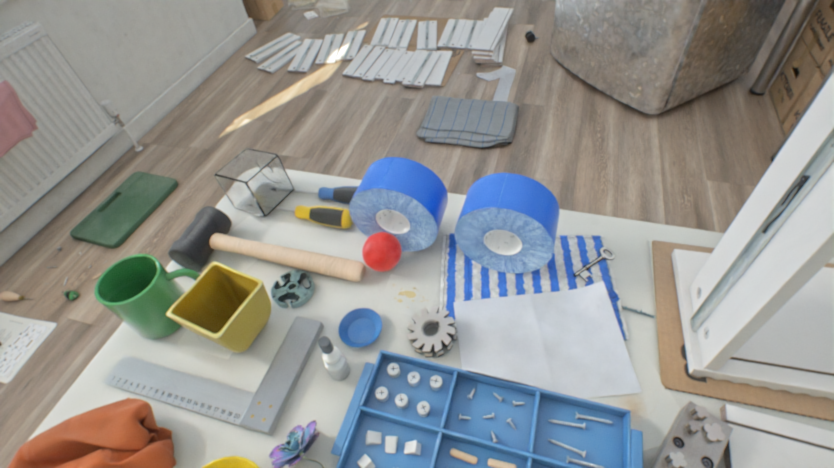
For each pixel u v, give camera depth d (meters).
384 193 0.601
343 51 2.658
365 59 2.566
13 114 1.507
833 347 0.519
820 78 1.707
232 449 0.518
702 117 2.014
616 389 0.528
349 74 2.469
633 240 0.672
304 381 0.566
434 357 0.574
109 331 1.511
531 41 2.579
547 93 2.234
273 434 0.526
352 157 2.021
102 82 2.031
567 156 1.912
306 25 2.972
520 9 2.880
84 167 1.999
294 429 0.518
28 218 1.813
